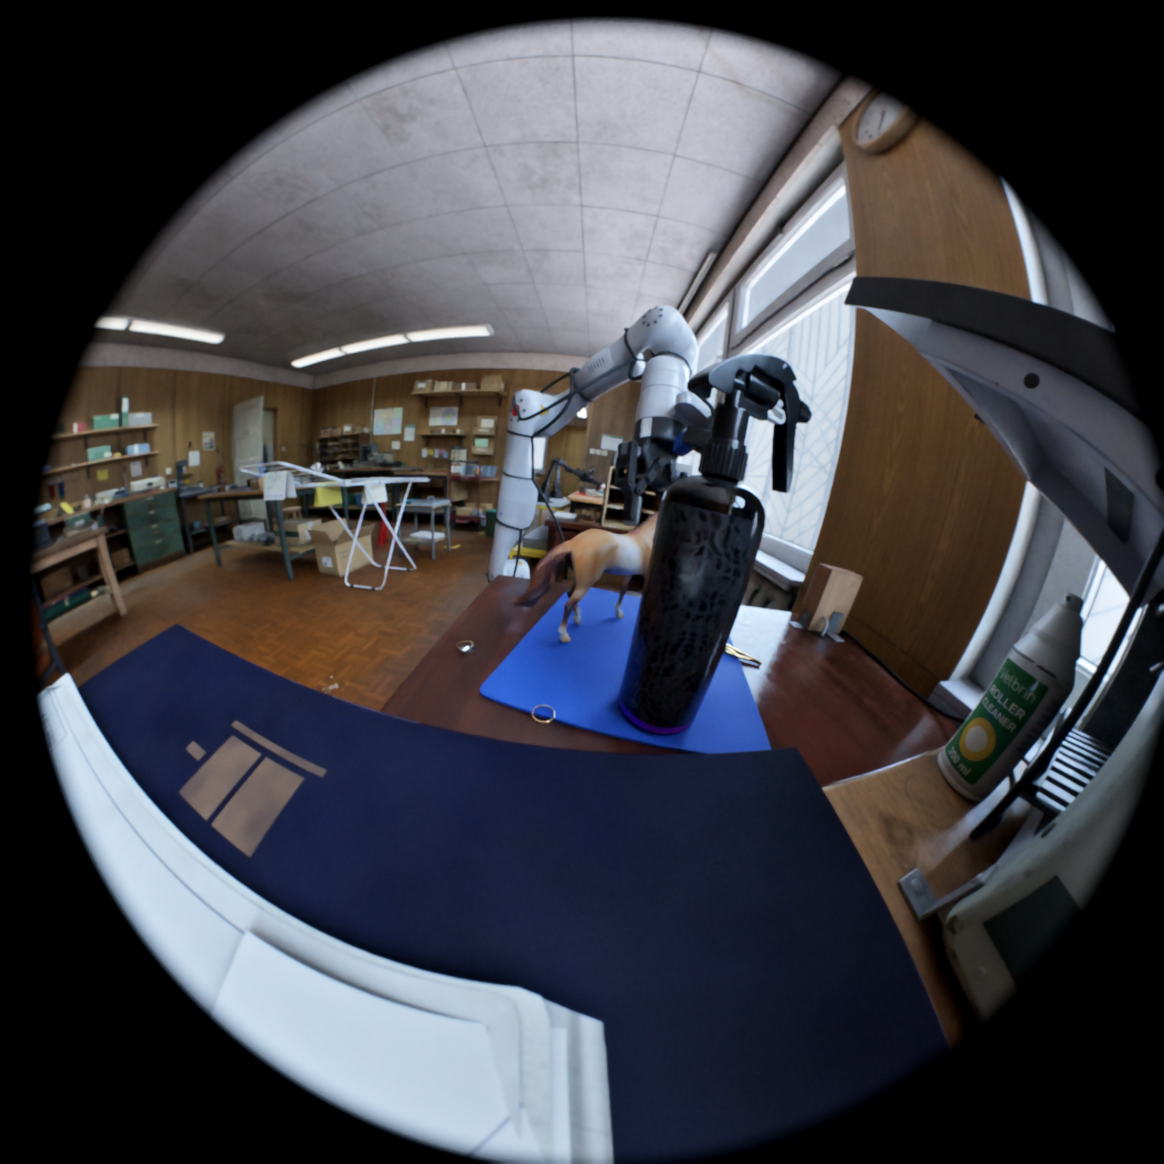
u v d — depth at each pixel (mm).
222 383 1415
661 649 184
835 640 436
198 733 53
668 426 326
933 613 328
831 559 615
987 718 102
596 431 3949
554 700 235
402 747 102
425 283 1550
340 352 2407
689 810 99
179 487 1222
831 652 395
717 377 128
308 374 2891
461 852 70
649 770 117
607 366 382
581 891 66
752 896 63
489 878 64
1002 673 100
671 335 307
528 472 564
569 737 205
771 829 88
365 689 932
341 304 1470
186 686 65
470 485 4196
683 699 193
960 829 79
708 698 263
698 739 213
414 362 3277
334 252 784
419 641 1315
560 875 70
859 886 56
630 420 3889
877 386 413
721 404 286
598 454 4080
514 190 714
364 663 1063
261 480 1227
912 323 122
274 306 1010
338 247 755
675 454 378
